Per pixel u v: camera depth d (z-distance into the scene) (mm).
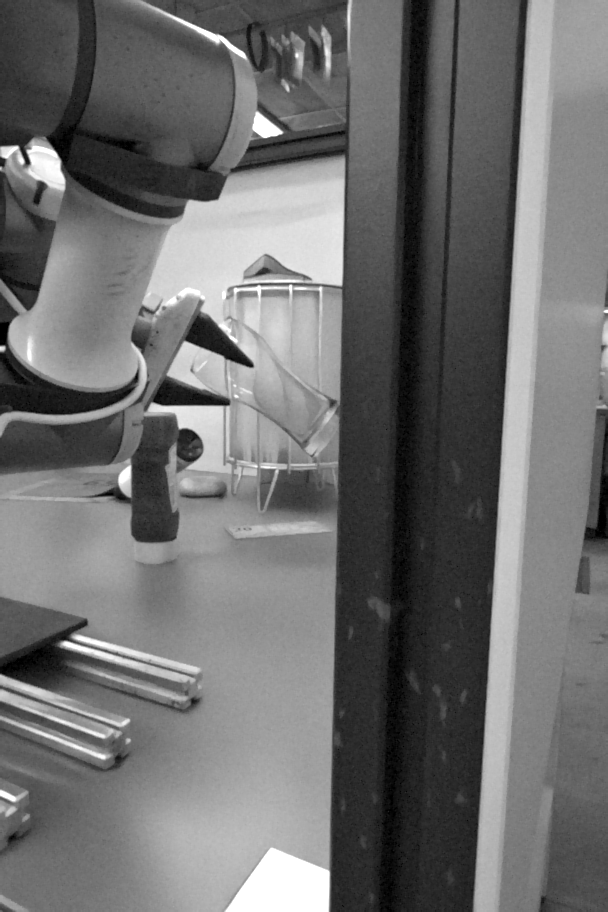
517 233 129
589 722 1630
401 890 170
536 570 172
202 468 1328
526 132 126
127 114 303
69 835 276
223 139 340
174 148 328
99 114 296
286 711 382
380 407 147
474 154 131
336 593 159
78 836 276
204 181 356
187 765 327
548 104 123
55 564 668
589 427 633
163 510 653
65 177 343
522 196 127
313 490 1124
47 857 263
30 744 343
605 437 3419
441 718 149
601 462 3409
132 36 288
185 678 380
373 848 162
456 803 150
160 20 302
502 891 155
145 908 239
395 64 136
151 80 299
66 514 905
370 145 140
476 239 132
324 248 1142
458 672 146
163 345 597
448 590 145
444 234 144
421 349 150
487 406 136
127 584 608
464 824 150
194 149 337
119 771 321
